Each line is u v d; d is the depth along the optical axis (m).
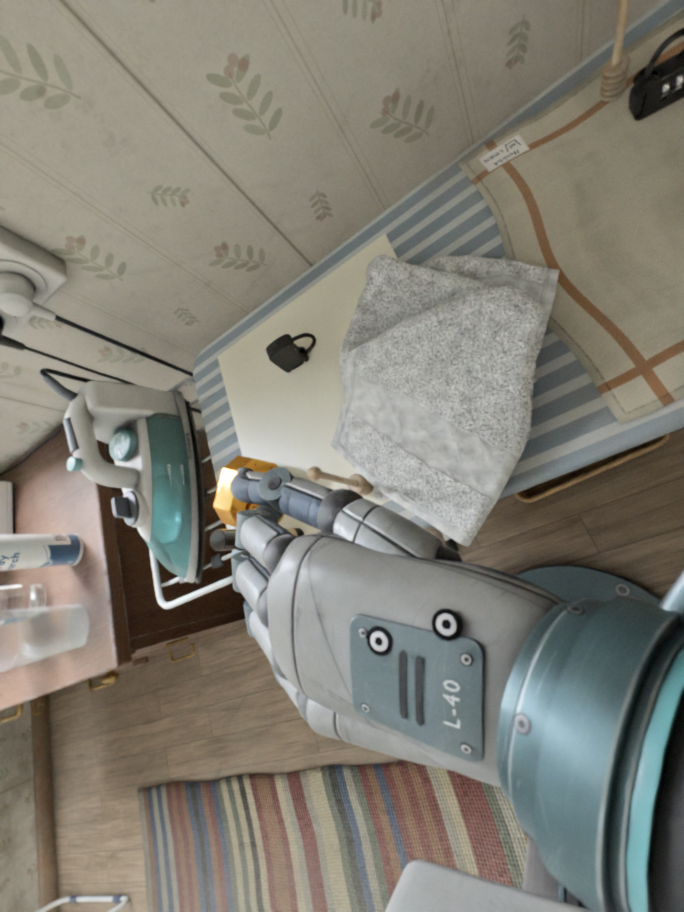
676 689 0.075
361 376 0.392
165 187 0.450
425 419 0.360
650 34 0.359
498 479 0.341
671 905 0.069
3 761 1.824
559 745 0.078
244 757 1.431
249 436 0.513
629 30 0.369
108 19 0.323
